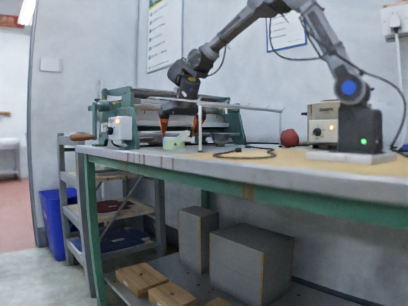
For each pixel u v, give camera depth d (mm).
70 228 1668
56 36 1905
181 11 1873
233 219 1584
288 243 1069
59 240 1686
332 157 478
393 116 929
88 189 1178
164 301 957
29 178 1888
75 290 1361
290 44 1250
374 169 367
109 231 1769
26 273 1467
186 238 1373
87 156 1171
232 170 477
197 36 1762
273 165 438
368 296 992
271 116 1364
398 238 915
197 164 547
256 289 991
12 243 1886
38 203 1880
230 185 534
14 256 1671
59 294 1299
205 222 1305
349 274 1064
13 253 1715
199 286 1182
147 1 2251
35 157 1862
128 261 1784
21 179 4793
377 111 455
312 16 521
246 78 1473
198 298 1082
